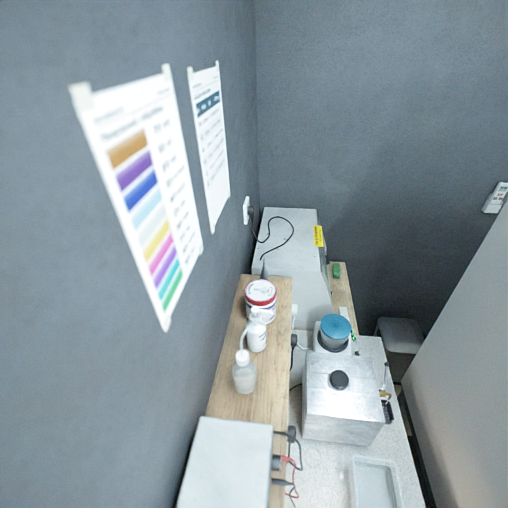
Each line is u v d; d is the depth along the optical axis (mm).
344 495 791
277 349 801
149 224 350
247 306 848
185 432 534
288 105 1219
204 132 540
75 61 221
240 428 540
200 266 566
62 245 219
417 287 1775
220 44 617
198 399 606
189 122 464
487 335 701
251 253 1330
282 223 1342
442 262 1635
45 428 213
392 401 992
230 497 459
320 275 1073
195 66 476
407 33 1027
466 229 1487
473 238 1515
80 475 254
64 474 234
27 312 192
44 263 203
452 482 804
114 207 280
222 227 731
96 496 278
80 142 231
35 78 188
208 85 548
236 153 854
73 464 244
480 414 708
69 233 225
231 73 732
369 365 888
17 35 175
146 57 323
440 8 976
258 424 546
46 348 209
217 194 660
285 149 1337
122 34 277
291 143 1316
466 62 1059
